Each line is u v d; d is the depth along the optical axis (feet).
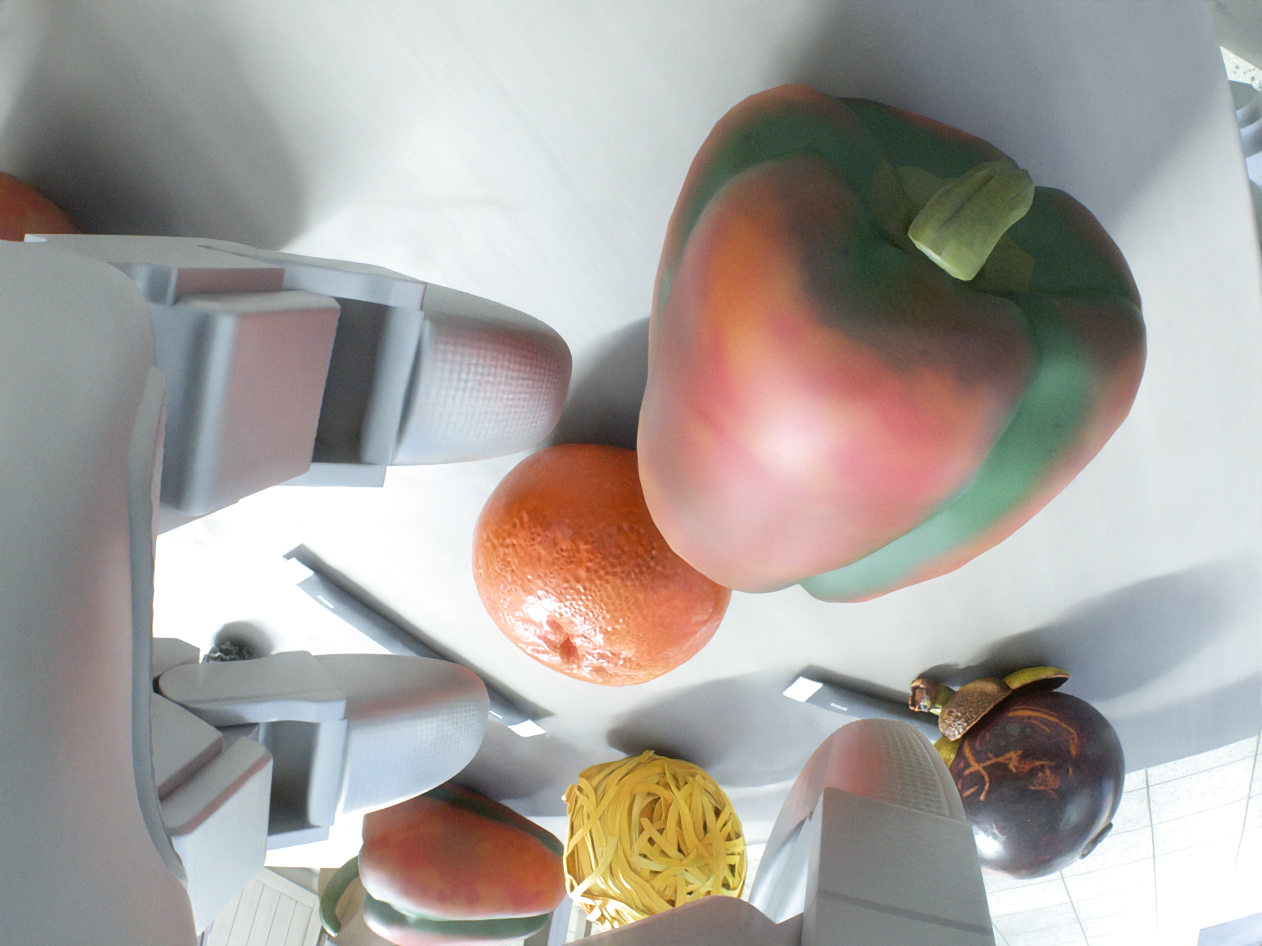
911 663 0.890
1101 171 0.488
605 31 0.479
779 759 1.070
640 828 0.967
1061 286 0.405
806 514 0.404
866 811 0.233
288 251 0.620
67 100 0.531
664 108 0.512
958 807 0.248
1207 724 0.931
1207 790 6.234
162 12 0.481
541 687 1.010
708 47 0.479
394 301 0.342
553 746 1.115
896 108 0.445
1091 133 0.471
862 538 0.414
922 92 0.477
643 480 0.502
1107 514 0.701
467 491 0.784
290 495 0.822
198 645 1.074
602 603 0.617
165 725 0.330
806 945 0.181
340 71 0.512
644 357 0.654
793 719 0.995
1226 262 0.511
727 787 1.144
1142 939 9.614
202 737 0.331
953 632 0.844
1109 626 0.810
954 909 0.193
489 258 0.608
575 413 0.702
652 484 0.489
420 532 0.835
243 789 0.326
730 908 0.198
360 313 0.357
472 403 0.380
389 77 0.513
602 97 0.511
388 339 0.349
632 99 0.510
